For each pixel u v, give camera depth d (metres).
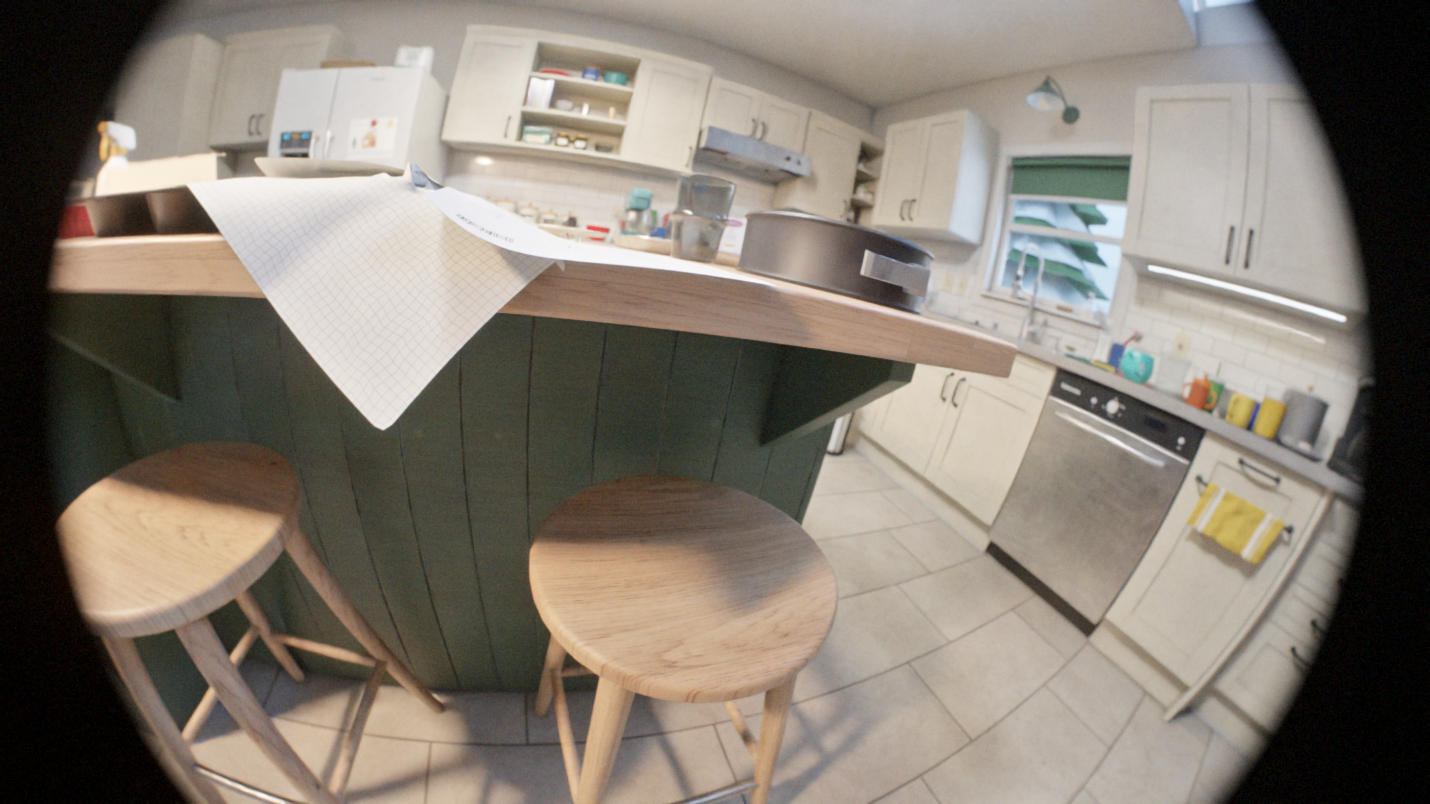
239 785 0.182
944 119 1.962
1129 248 1.075
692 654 0.290
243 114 1.321
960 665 0.919
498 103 1.973
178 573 0.158
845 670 0.911
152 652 0.238
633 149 2.331
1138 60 0.995
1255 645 0.426
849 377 0.458
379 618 0.540
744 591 0.374
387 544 0.506
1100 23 0.967
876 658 0.954
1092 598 0.949
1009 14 1.245
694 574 0.387
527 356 0.494
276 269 0.136
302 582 0.469
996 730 0.690
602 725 0.305
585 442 0.557
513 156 2.383
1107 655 0.864
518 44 1.860
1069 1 0.956
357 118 1.399
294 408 0.400
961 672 0.893
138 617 0.107
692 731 0.705
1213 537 0.590
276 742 0.194
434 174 2.042
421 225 0.185
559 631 0.288
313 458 0.429
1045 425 1.256
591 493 0.480
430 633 0.582
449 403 0.479
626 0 1.971
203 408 0.337
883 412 2.149
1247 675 0.415
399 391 0.159
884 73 2.346
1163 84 0.920
